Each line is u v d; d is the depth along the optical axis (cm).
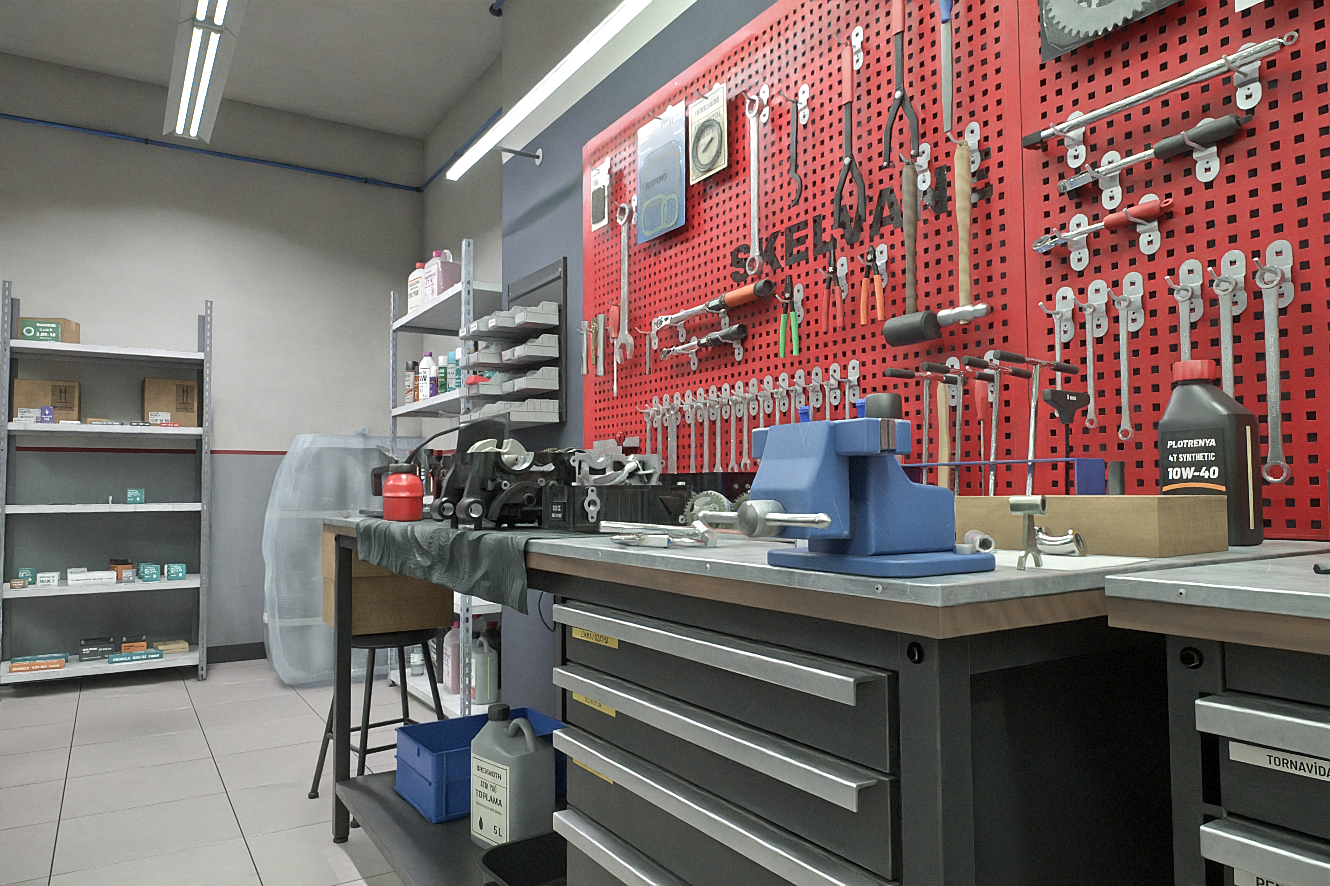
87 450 470.9
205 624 456.8
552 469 157.3
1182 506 88.6
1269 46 111.7
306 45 454.2
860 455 72.7
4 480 414.7
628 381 257.3
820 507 69.1
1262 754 61.8
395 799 227.5
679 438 233.6
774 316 200.9
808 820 79.0
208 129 438.3
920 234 164.8
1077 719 84.5
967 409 159.2
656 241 245.5
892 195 170.9
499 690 393.6
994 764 77.7
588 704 115.4
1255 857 59.8
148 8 418.6
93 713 387.4
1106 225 130.9
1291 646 58.0
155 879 219.9
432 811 210.1
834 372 183.7
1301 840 59.8
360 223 553.2
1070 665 84.3
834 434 70.2
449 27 437.6
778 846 79.4
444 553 154.9
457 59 470.0
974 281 158.4
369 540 199.3
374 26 436.2
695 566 89.8
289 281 529.2
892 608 67.3
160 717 379.6
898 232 169.5
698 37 235.9
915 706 68.8
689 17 239.8
